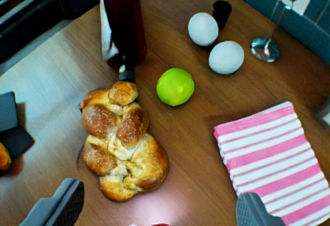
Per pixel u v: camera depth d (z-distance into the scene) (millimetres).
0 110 513
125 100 477
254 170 462
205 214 447
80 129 518
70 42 607
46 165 491
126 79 527
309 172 450
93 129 449
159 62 574
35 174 484
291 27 587
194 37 553
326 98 526
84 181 477
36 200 464
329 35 515
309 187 442
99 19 632
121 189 437
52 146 506
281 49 579
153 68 568
